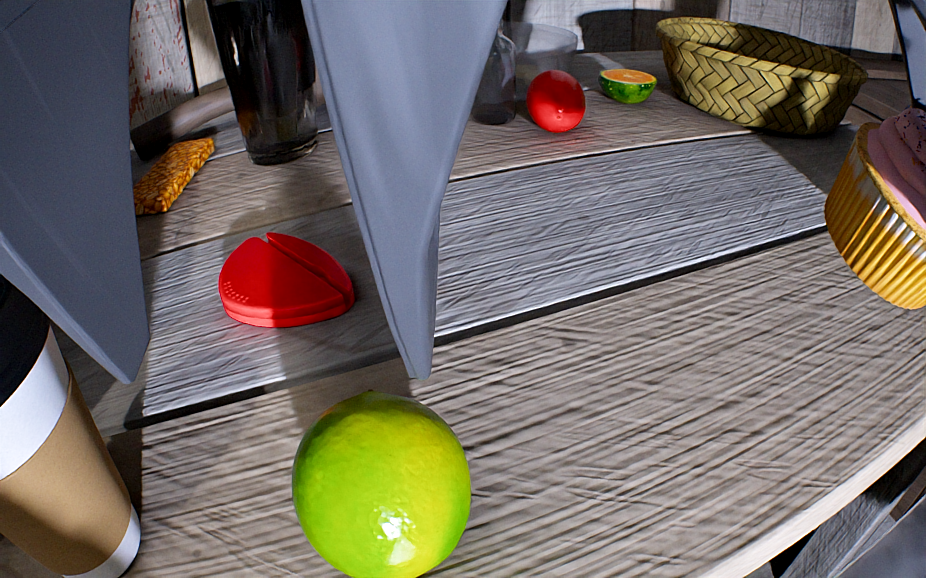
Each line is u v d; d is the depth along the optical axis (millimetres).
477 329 275
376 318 278
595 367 248
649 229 338
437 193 63
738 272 302
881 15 934
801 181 399
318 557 177
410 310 78
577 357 253
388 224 66
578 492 197
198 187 415
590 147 440
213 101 483
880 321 263
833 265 306
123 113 98
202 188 412
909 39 138
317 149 456
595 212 355
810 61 543
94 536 143
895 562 215
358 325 274
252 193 397
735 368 243
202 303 292
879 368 235
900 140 136
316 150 454
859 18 917
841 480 189
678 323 269
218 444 216
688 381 238
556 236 333
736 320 269
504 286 296
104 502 148
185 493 195
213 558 174
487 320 277
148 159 481
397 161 59
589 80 596
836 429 209
